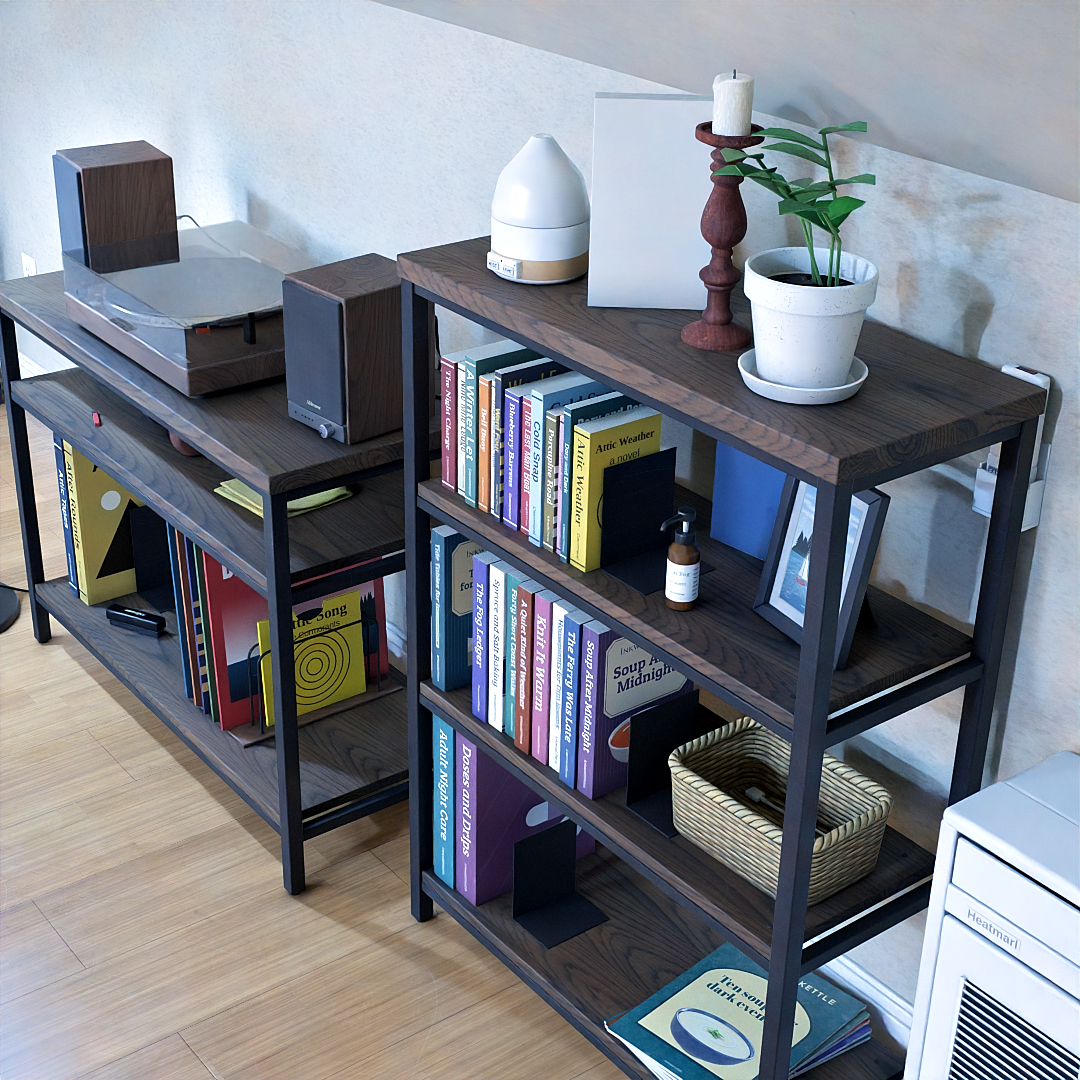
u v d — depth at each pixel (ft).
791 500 6.358
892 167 6.369
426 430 7.446
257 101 9.965
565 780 7.255
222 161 10.490
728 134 5.938
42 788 9.531
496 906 8.199
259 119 10.000
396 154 8.960
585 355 6.292
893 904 6.701
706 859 6.828
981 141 5.756
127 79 11.235
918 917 7.301
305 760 9.063
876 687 6.156
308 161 9.683
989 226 6.090
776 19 5.790
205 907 8.664
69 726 10.077
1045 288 5.970
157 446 9.327
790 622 6.377
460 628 7.788
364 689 9.621
